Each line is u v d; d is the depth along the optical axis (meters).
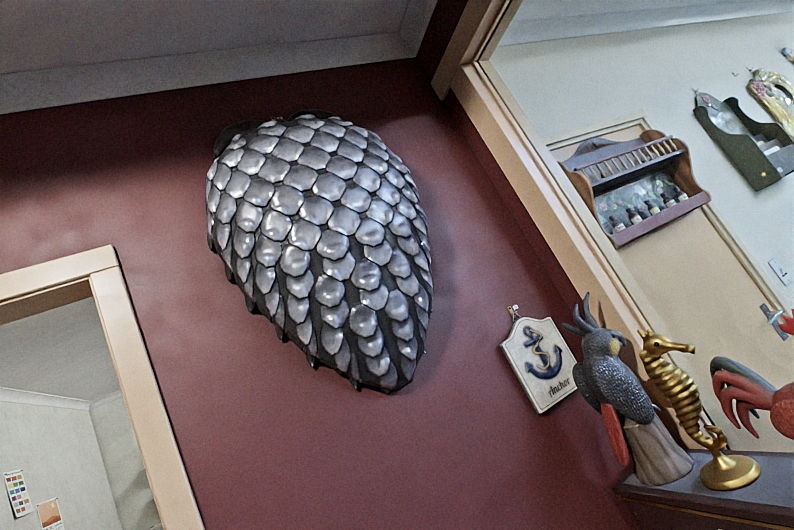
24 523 2.480
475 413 1.059
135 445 4.047
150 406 0.840
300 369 0.973
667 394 0.863
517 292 1.250
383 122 1.361
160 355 0.896
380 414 0.987
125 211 0.996
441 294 1.168
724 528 0.783
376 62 1.464
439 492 0.956
